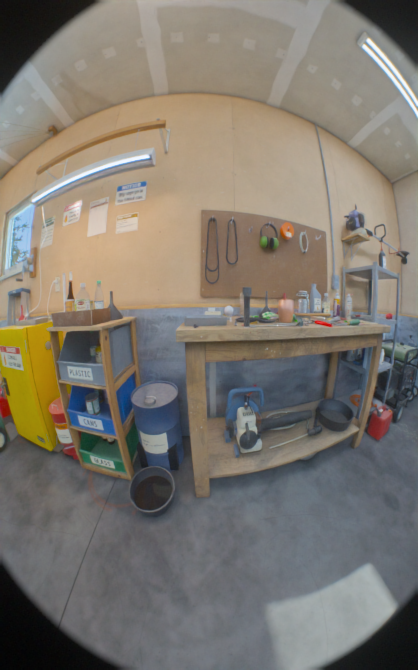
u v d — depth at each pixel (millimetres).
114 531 475
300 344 720
